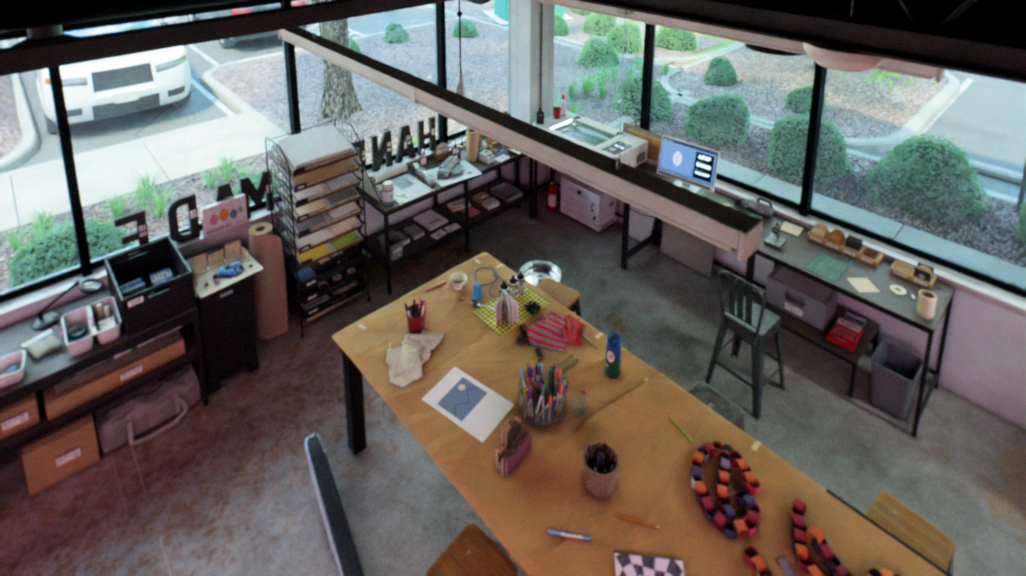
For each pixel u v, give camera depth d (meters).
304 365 4.567
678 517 2.628
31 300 4.015
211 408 4.194
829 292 4.593
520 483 2.779
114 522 3.446
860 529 2.577
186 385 4.164
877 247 4.573
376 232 5.837
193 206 4.671
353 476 3.709
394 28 13.820
